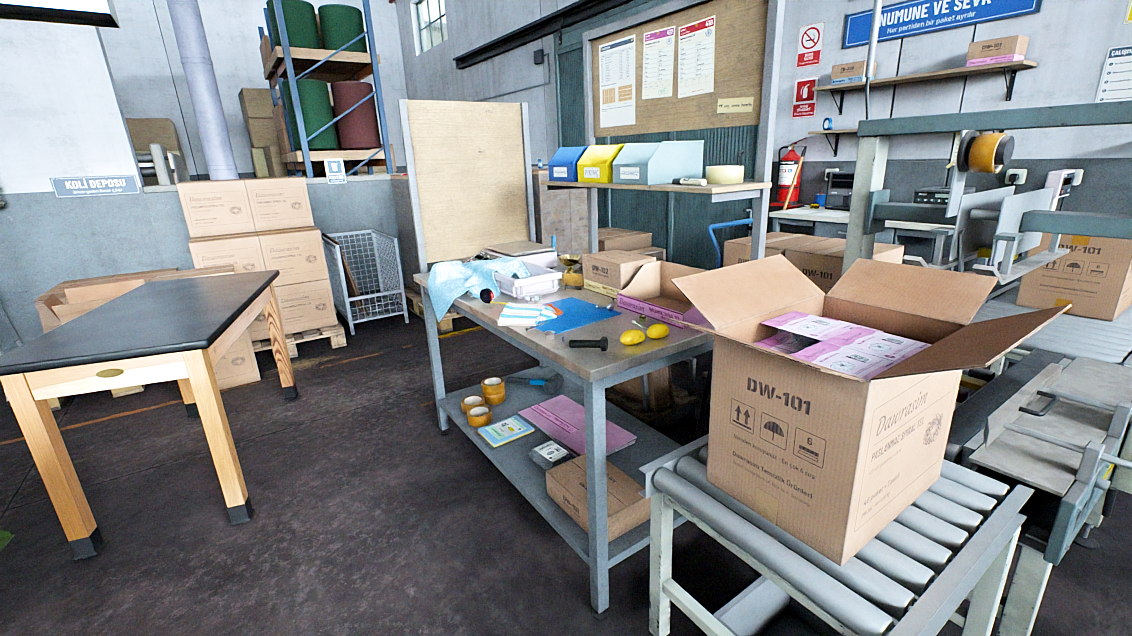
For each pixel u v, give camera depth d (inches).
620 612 58.37
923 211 58.81
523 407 90.61
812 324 40.44
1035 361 63.45
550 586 62.24
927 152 130.06
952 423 50.21
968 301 39.50
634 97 71.11
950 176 127.00
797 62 153.17
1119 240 73.59
